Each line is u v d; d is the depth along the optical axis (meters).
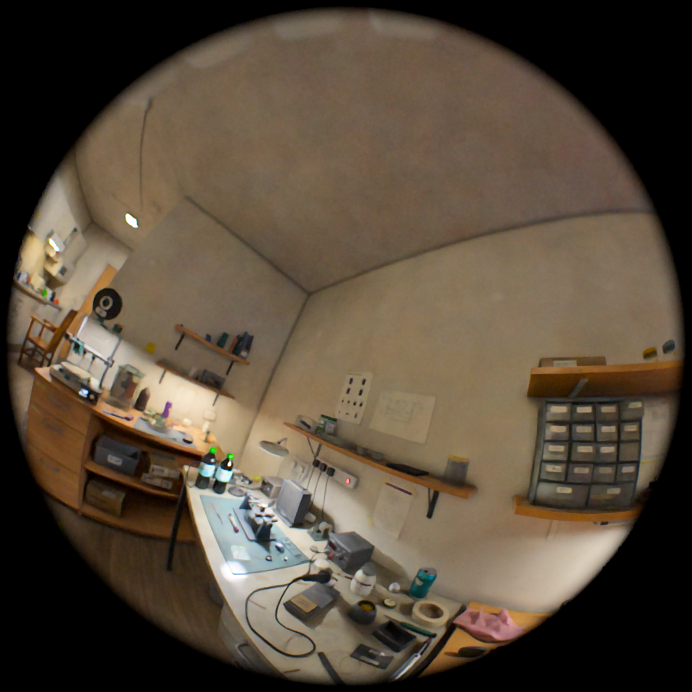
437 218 1.050
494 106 0.395
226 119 0.693
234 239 1.677
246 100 0.592
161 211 1.498
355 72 0.442
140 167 0.952
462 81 0.353
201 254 1.466
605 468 0.211
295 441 1.257
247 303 1.783
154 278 1.197
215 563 0.320
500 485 0.490
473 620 0.195
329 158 0.898
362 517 0.730
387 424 0.901
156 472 0.842
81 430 0.511
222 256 1.604
